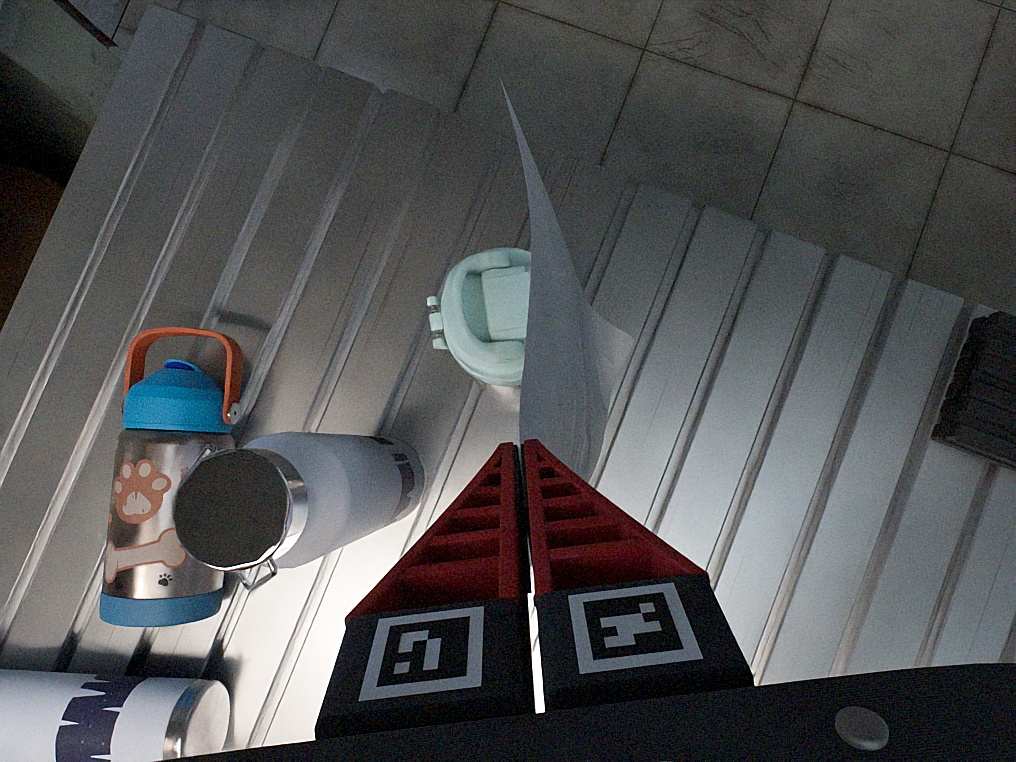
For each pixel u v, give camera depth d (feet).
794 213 4.116
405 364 1.588
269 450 0.875
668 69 4.226
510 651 0.343
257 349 1.600
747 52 4.212
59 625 1.567
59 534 1.585
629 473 1.537
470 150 1.617
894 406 1.523
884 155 4.120
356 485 1.009
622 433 1.545
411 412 1.571
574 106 4.233
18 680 1.429
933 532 1.497
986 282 4.030
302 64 1.654
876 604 1.490
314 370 1.589
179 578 1.362
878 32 4.185
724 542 1.553
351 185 1.623
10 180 2.935
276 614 1.547
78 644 1.563
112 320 1.622
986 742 0.249
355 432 1.573
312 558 0.957
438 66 4.295
